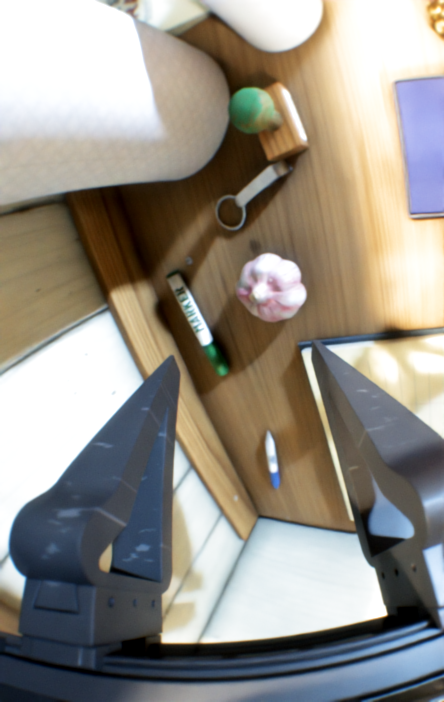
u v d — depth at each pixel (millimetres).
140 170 168
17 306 189
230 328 314
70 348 239
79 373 248
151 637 58
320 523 485
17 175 92
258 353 320
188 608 359
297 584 432
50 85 72
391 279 231
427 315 237
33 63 60
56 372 225
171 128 151
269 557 487
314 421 349
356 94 160
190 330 335
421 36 122
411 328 248
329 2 122
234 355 333
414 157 165
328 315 269
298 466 409
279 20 114
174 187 242
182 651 57
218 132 194
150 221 270
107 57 86
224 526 462
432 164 164
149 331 313
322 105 171
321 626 364
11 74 55
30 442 199
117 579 52
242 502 487
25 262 192
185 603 355
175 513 360
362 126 173
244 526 490
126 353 302
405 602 57
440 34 117
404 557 59
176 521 360
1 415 177
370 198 201
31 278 199
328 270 245
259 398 358
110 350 282
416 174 171
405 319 246
